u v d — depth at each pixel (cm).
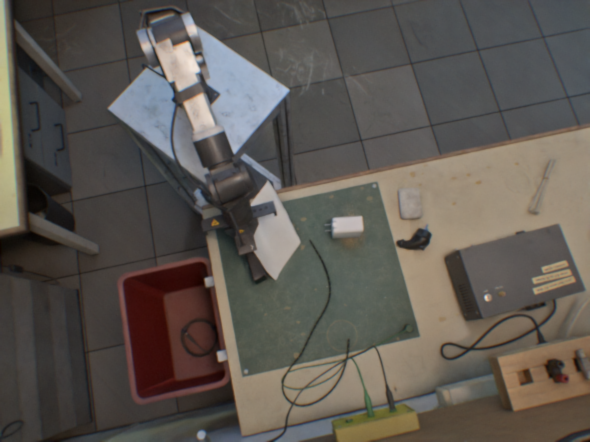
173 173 158.4
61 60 225.3
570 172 112.7
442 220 110.2
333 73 221.2
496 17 227.6
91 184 209.3
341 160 210.4
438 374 101.7
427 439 58.6
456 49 223.5
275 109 115.8
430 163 113.7
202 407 182.7
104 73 223.1
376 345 102.5
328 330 104.1
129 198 207.4
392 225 110.1
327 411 100.2
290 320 104.8
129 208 206.3
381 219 110.2
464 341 103.3
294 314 105.1
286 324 104.6
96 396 187.1
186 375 136.5
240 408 100.6
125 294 113.9
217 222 90.6
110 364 190.1
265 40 226.2
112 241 202.7
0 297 143.5
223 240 109.5
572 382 63.2
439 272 107.2
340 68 221.8
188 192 178.8
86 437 171.7
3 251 202.4
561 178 112.3
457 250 98.0
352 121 215.0
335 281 106.8
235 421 127.0
